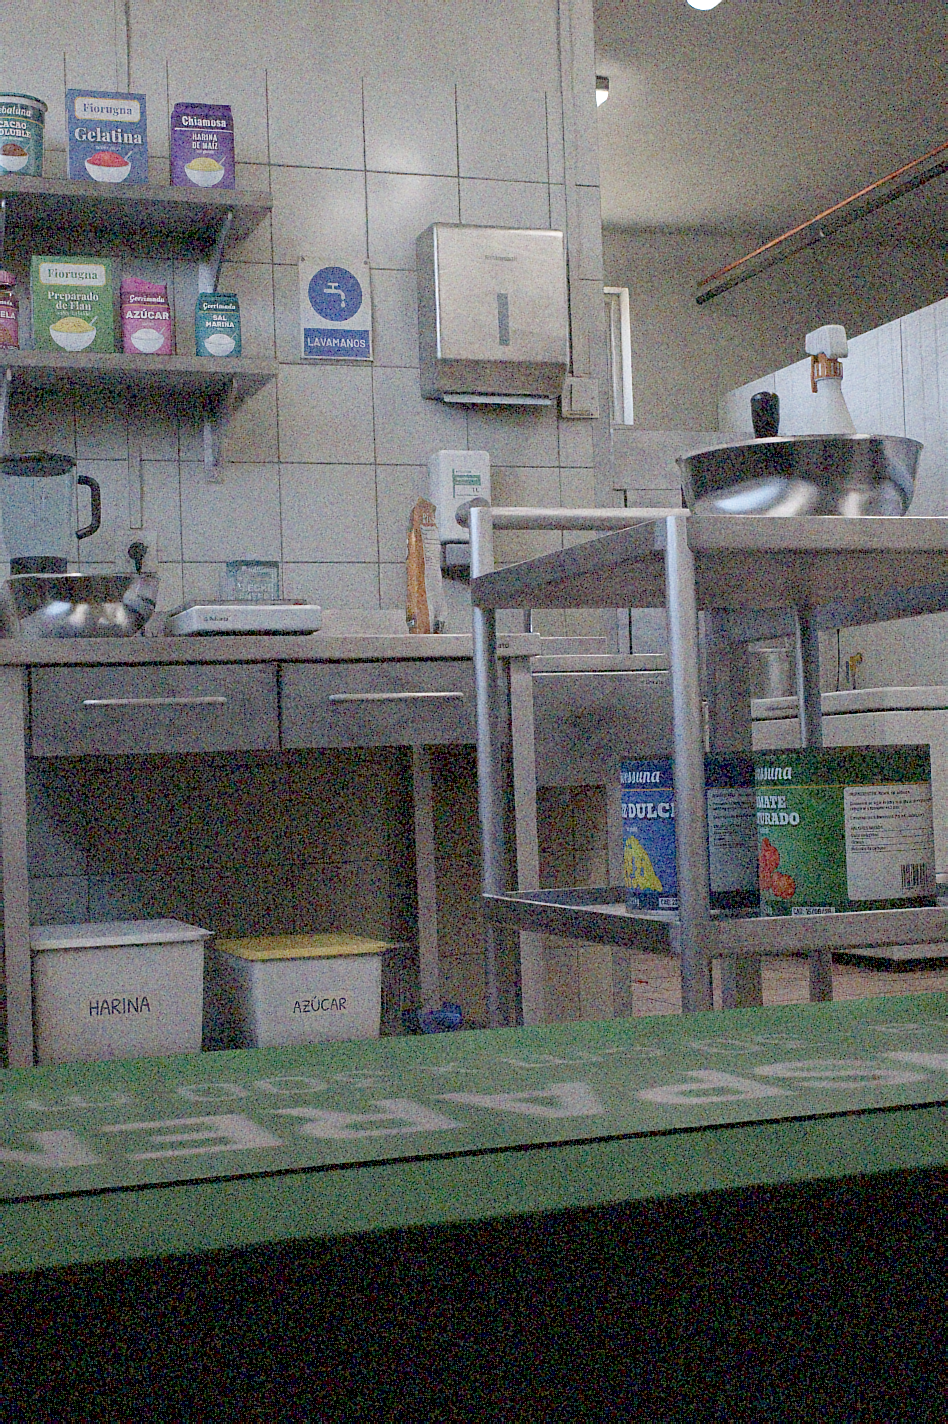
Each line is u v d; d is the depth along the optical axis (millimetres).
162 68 4014
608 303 8857
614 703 3867
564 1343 135
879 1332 143
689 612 1580
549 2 4297
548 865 4208
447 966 4126
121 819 3922
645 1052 202
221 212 3839
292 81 4100
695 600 1585
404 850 4107
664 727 3899
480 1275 223
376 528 4117
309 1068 200
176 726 3286
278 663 3431
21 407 3894
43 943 3234
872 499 1706
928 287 9239
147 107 4000
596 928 1735
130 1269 124
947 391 7100
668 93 6978
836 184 8153
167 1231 131
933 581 1916
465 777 3975
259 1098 182
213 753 3987
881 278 9161
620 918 1684
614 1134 158
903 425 7383
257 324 4054
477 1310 133
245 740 3323
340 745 3375
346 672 3384
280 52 4098
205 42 4047
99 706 3217
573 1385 135
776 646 8112
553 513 2138
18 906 3192
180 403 3996
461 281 4060
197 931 3321
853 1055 195
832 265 9081
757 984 2509
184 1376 126
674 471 7998
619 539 1668
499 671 3473
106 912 3905
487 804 2026
